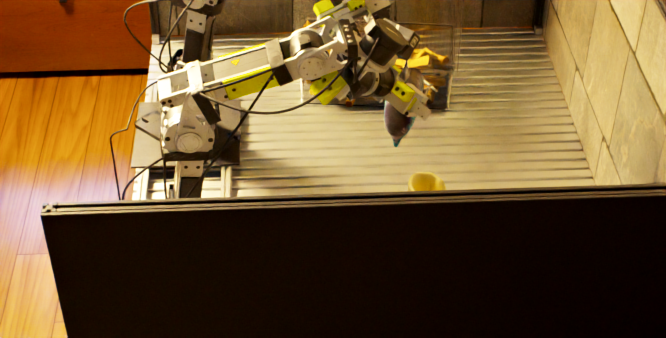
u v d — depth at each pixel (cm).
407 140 245.0
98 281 151.3
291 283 153.3
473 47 273.2
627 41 209.0
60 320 301.7
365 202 145.2
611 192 146.6
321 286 154.0
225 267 150.7
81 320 156.1
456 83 261.5
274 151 242.0
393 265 152.0
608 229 149.7
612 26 218.2
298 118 251.0
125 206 144.4
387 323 159.6
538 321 161.0
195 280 152.0
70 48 379.1
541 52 271.5
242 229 146.3
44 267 317.2
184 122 178.9
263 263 150.6
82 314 155.3
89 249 147.3
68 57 381.5
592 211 147.4
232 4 272.1
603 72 225.4
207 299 154.6
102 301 153.8
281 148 242.9
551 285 156.2
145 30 375.9
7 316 302.7
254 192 231.6
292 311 157.0
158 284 152.2
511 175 235.9
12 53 379.3
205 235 146.7
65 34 375.4
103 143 360.5
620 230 149.9
